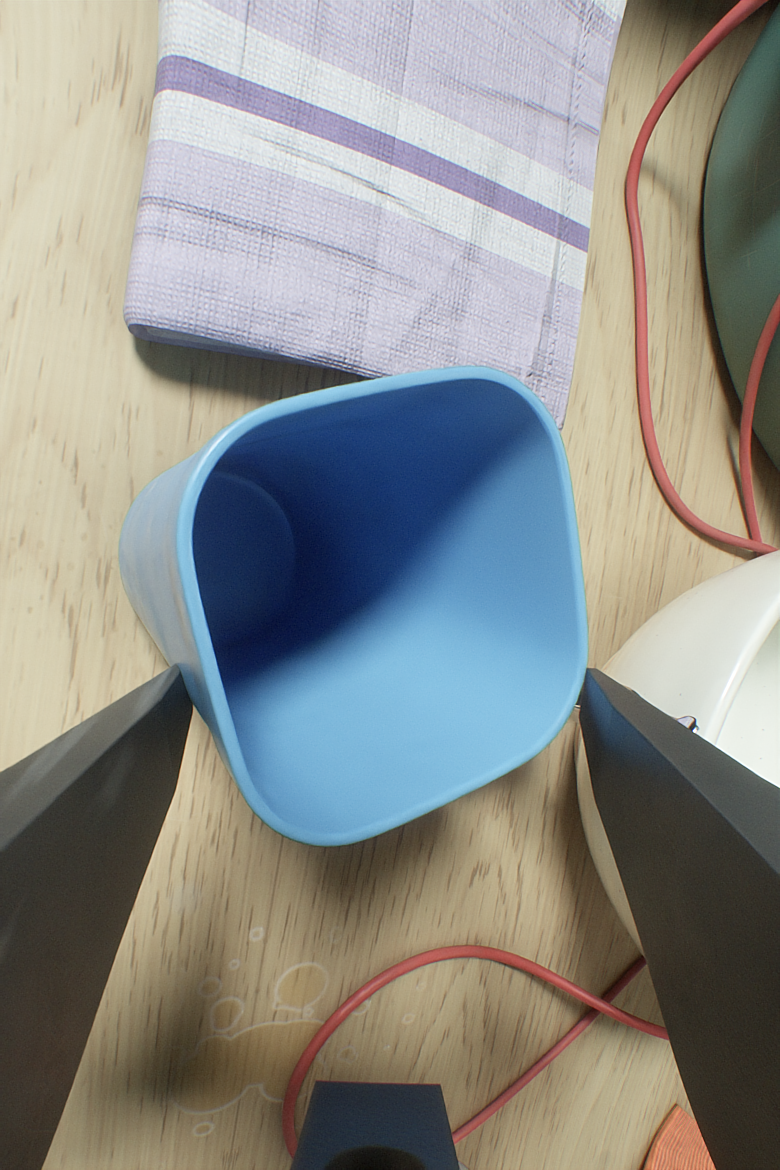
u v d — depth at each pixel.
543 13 0.194
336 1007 0.235
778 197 0.218
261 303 0.171
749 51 0.255
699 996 0.085
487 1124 0.280
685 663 0.190
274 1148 0.233
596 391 0.245
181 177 0.158
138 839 0.108
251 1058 0.223
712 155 0.244
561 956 0.281
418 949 0.247
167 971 0.206
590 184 0.210
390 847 0.235
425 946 0.248
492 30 0.187
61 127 0.160
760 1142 0.075
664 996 0.094
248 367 0.190
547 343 0.211
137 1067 0.206
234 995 0.217
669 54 0.239
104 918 0.099
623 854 0.107
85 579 0.180
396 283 0.186
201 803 0.203
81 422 0.174
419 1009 0.252
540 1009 0.281
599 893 0.285
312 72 0.167
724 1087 0.080
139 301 0.161
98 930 0.097
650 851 0.098
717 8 0.244
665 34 0.236
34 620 0.176
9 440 0.167
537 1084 0.290
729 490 0.285
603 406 0.247
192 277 0.163
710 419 0.274
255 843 0.212
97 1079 0.201
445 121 0.185
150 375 0.179
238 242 0.167
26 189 0.159
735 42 0.251
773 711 0.283
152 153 0.158
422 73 0.180
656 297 0.252
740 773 0.089
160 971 0.205
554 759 0.262
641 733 0.100
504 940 0.265
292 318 0.175
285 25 0.163
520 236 0.201
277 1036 0.226
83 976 0.094
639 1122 0.332
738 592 0.193
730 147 0.235
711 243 0.247
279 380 0.194
